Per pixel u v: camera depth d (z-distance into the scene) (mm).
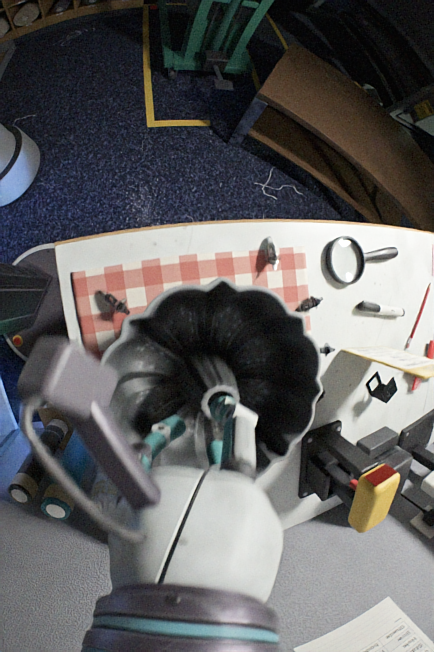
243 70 915
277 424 327
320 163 1079
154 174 1069
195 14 489
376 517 263
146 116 996
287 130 1011
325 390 411
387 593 216
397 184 894
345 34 1064
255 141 1143
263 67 1051
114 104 941
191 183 1117
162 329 319
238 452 100
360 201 1168
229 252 332
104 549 448
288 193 1234
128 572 52
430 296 454
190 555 55
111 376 75
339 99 759
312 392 292
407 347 444
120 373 284
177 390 329
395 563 282
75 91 864
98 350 314
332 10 924
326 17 973
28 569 331
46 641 130
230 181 1156
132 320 235
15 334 832
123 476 68
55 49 709
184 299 299
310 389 297
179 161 1083
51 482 505
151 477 75
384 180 872
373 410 456
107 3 510
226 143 1114
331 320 390
